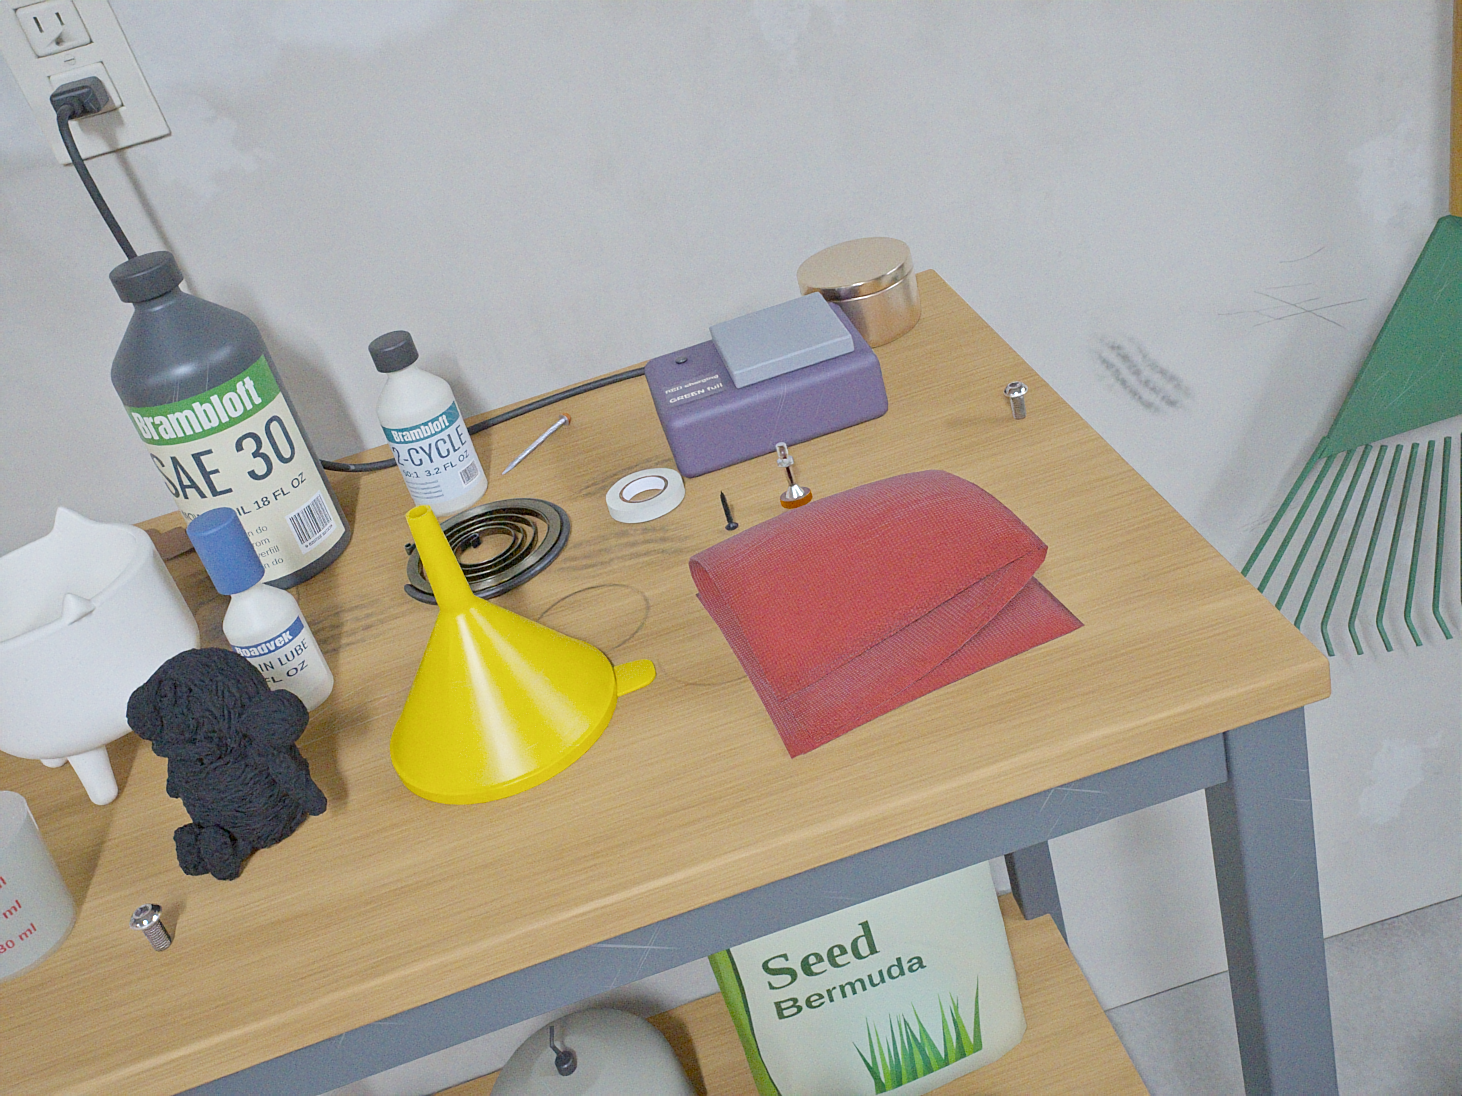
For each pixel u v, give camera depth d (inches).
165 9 34.53
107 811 28.56
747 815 23.77
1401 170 42.93
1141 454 45.86
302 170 36.81
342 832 26.10
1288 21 40.11
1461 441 45.33
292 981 23.27
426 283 38.78
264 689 25.34
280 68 35.60
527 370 40.50
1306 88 41.14
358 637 31.68
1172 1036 56.16
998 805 23.66
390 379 34.22
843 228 40.36
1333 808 54.93
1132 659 24.66
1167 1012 57.07
